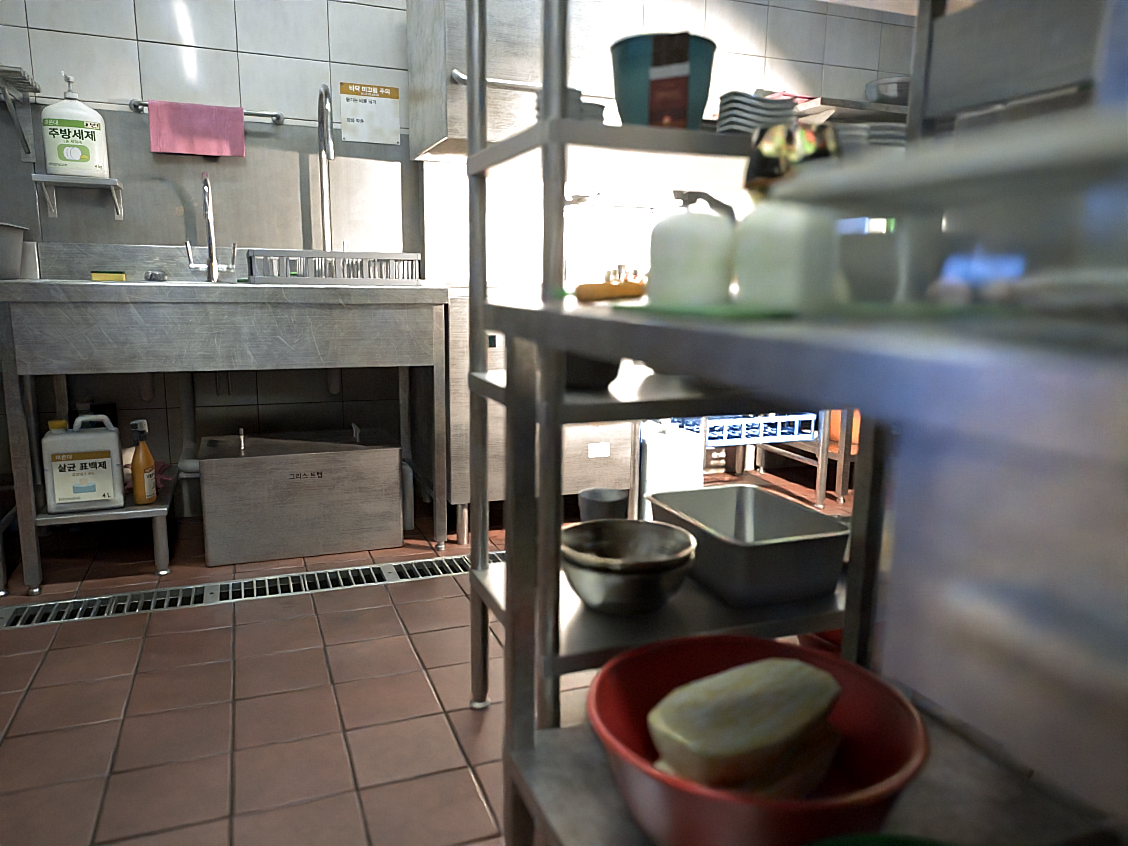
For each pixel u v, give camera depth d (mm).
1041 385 348
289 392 3103
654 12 3367
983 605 350
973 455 391
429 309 2546
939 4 1258
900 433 434
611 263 3462
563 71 1145
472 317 1582
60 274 2762
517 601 1173
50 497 2331
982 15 1177
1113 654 305
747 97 1379
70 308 2202
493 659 1947
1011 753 381
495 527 2974
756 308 670
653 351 671
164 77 2787
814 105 3433
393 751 1568
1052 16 1079
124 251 2817
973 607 354
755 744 978
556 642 1295
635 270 3435
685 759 979
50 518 2318
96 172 2655
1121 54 644
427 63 2679
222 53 2837
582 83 2619
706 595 1557
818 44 3665
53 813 1384
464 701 1754
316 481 2604
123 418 2916
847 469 3344
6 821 1364
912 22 3822
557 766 1180
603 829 1047
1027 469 365
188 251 2849
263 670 1881
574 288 1024
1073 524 346
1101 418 324
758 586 1491
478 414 1613
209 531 2514
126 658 1935
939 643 417
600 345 769
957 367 387
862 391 447
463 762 1536
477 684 1714
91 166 2643
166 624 2124
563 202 1178
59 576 2448
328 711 1709
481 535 1657
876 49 3777
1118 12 645
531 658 1197
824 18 3653
